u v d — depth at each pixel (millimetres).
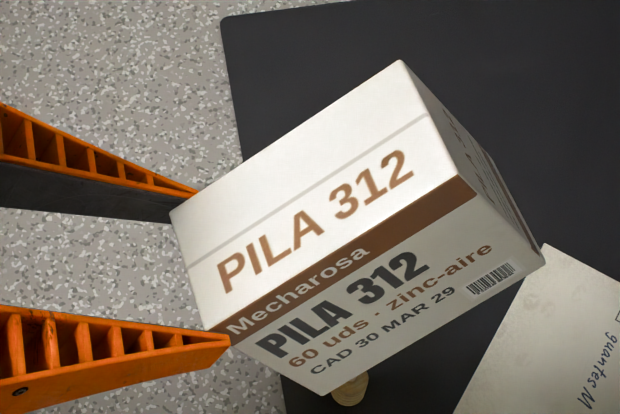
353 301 409
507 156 784
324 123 406
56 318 362
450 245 401
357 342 432
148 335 379
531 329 733
